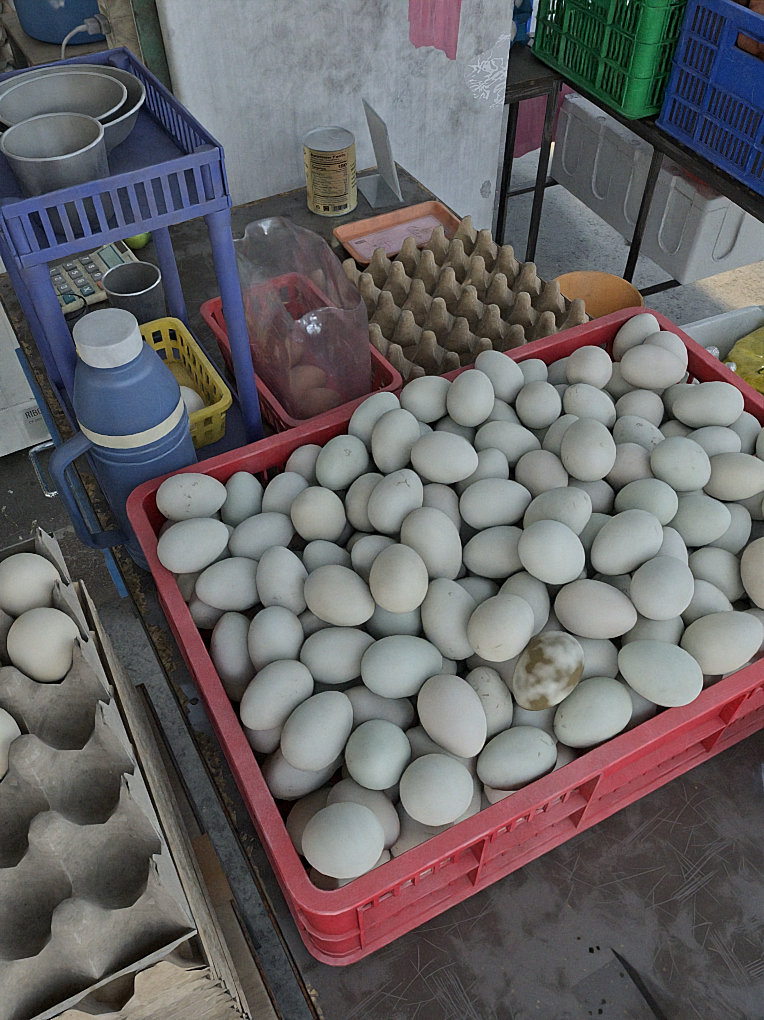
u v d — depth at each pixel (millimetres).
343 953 631
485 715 619
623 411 821
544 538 630
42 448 1153
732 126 1607
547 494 685
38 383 1100
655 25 1660
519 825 639
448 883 660
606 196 2298
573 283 1955
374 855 531
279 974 1448
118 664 680
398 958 650
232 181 1421
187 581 765
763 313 2332
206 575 691
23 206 653
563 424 772
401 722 633
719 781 737
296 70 1347
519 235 2943
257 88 1335
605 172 2284
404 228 1317
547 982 638
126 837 468
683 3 1647
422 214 1344
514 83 1937
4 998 409
